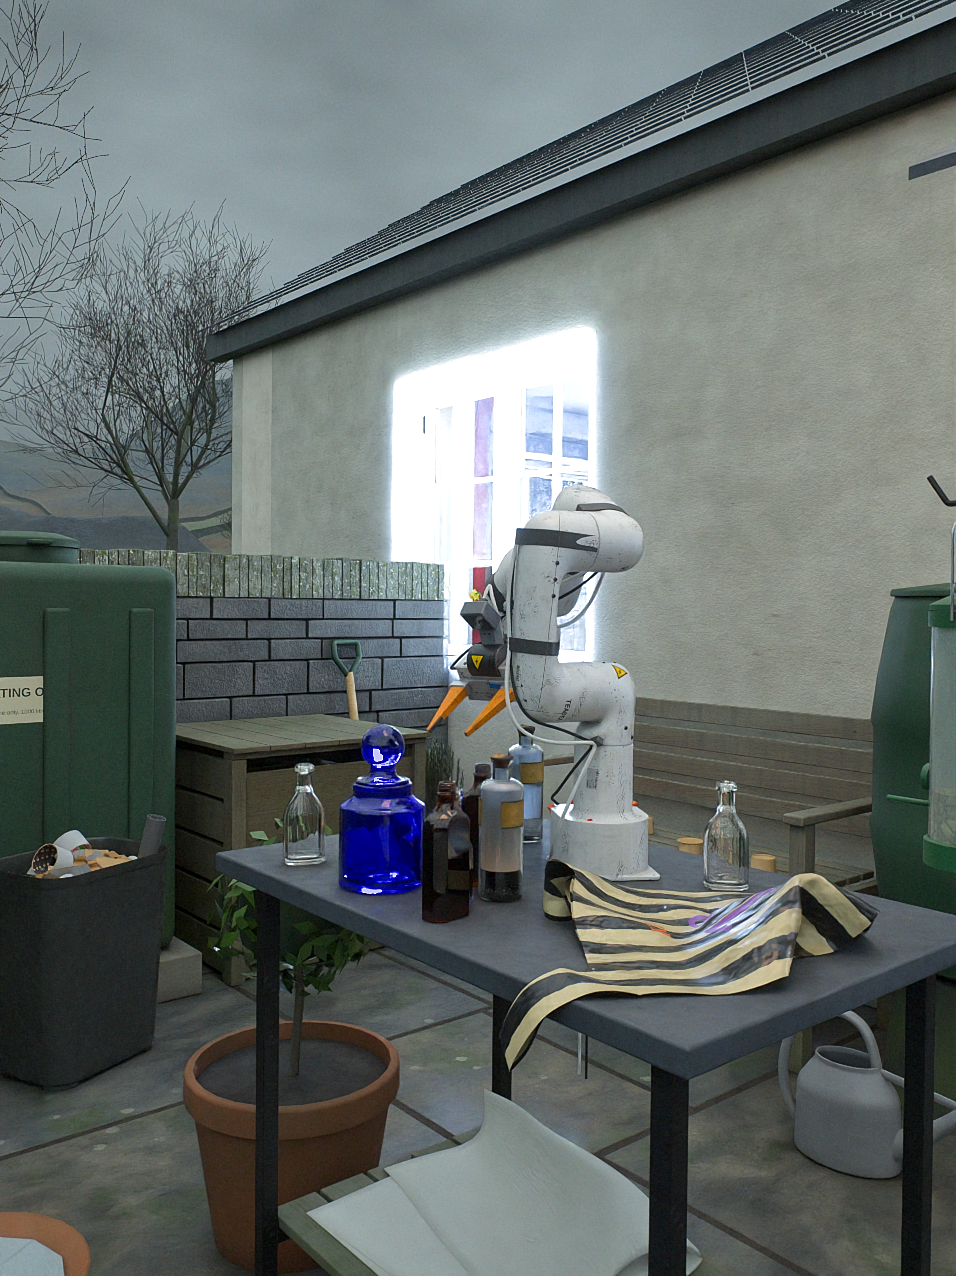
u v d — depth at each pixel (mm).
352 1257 1430
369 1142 1821
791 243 3179
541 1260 1408
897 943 1140
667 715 3455
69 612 2820
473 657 1522
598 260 3791
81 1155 2141
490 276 4249
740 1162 2141
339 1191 1590
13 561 2873
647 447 3617
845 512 3045
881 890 2449
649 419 3610
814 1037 2769
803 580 3151
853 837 3029
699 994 983
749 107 3185
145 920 2600
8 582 2730
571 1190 1515
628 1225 1390
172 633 3023
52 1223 1701
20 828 2762
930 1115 1225
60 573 2819
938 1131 2032
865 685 2999
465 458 4595
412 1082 2484
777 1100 2412
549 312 3987
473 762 4343
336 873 1411
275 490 5601
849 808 2643
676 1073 872
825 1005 990
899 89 2819
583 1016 954
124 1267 1783
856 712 3020
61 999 2401
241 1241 1775
